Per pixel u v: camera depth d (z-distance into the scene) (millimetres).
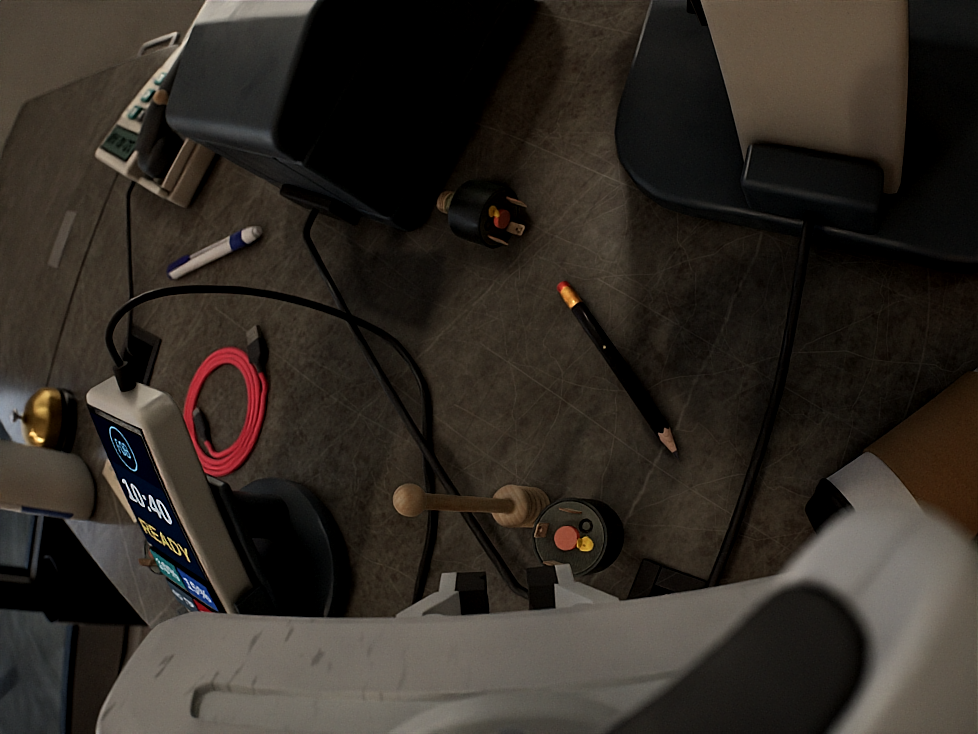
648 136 317
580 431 321
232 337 475
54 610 1443
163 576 460
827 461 258
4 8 1076
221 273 504
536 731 98
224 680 128
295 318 443
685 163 303
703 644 133
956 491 179
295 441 415
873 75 192
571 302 333
